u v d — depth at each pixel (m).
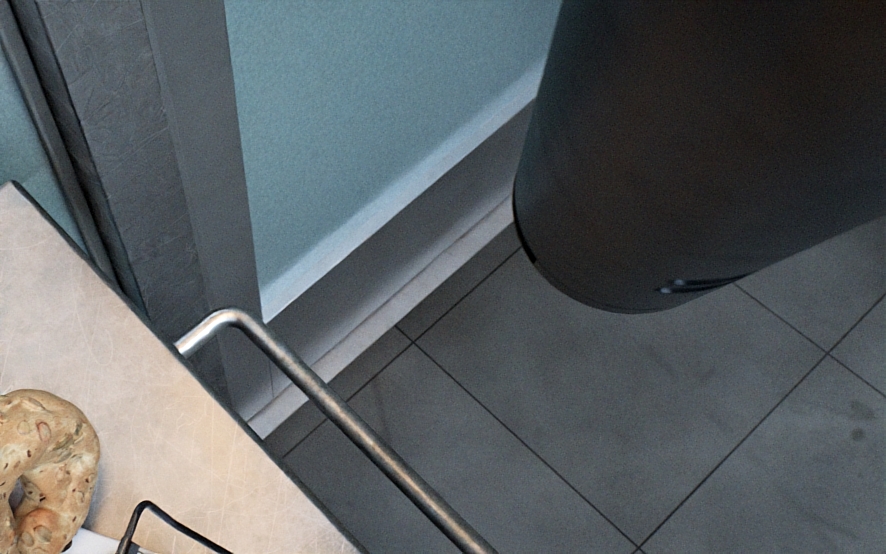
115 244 0.761
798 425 1.321
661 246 0.152
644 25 0.095
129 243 0.748
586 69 0.121
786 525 1.265
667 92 0.101
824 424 1.318
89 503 0.458
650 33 0.095
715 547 1.262
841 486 1.280
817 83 0.080
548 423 1.356
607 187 0.143
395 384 1.404
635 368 1.379
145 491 0.494
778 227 0.124
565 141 0.149
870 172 0.095
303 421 1.393
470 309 1.445
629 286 0.195
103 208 0.711
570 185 0.160
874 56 0.072
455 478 1.335
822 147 0.091
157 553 0.479
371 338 1.436
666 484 1.303
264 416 1.398
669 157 0.115
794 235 0.128
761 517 1.273
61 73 0.570
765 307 1.401
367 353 1.430
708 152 0.106
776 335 1.381
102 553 0.468
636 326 1.407
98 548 0.469
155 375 0.522
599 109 0.123
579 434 1.345
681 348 1.386
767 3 0.074
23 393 0.426
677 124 0.105
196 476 0.495
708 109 0.097
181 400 0.514
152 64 0.620
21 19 0.560
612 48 0.107
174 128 0.714
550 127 0.157
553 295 1.442
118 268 0.815
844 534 1.253
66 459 0.436
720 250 0.143
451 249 1.489
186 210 0.773
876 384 1.336
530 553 1.281
